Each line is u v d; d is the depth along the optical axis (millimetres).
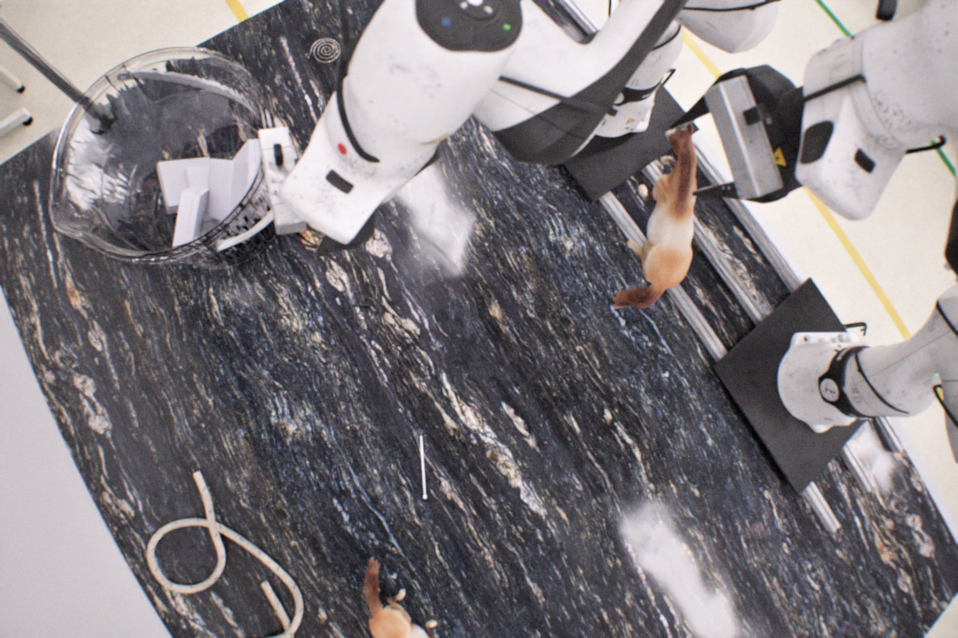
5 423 618
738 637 701
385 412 770
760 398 783
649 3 307
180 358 770
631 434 783
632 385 804
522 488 752
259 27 937
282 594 688
